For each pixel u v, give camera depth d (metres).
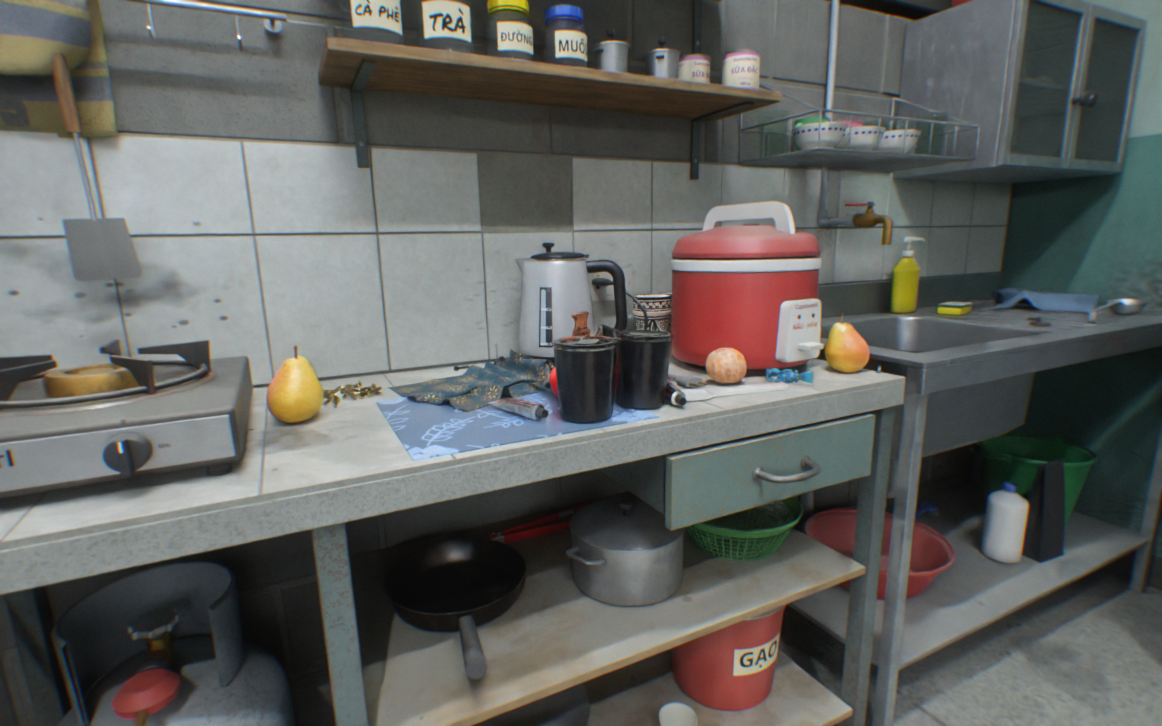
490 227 1.190
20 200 0.865
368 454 0.698
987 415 1.290
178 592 0.901
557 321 1.089
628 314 1.369
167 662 0.783
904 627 1.336
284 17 0.934
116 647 0.855
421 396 0.921
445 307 1.175
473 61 0.917
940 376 1.068
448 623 0.918
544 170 1.219
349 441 0.747
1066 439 1.909
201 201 0.963
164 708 0.764
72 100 0.823
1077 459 1.760
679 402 0.851
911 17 1.746
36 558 0.519
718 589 1.034
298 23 0.985
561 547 1.189
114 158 0.904
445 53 0.897
